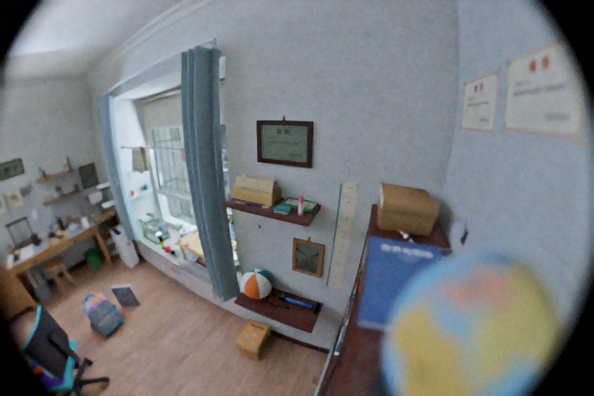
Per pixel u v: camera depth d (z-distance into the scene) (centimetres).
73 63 113.8
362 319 32.5
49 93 131.1
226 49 92.5
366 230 96.0
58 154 162.2
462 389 6.7
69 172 172.7
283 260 124.4
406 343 12.4
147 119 206.0
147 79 124.8
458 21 48.1
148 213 222.7
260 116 98.6
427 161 74.5
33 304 100.1
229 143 111.5
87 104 186.4
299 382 119.4
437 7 49.4
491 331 7.5
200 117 97.3
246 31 84.9
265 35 82.4
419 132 72.2
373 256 50.7
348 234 100.6
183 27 97.3
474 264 12.4
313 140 92.2
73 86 159.0
